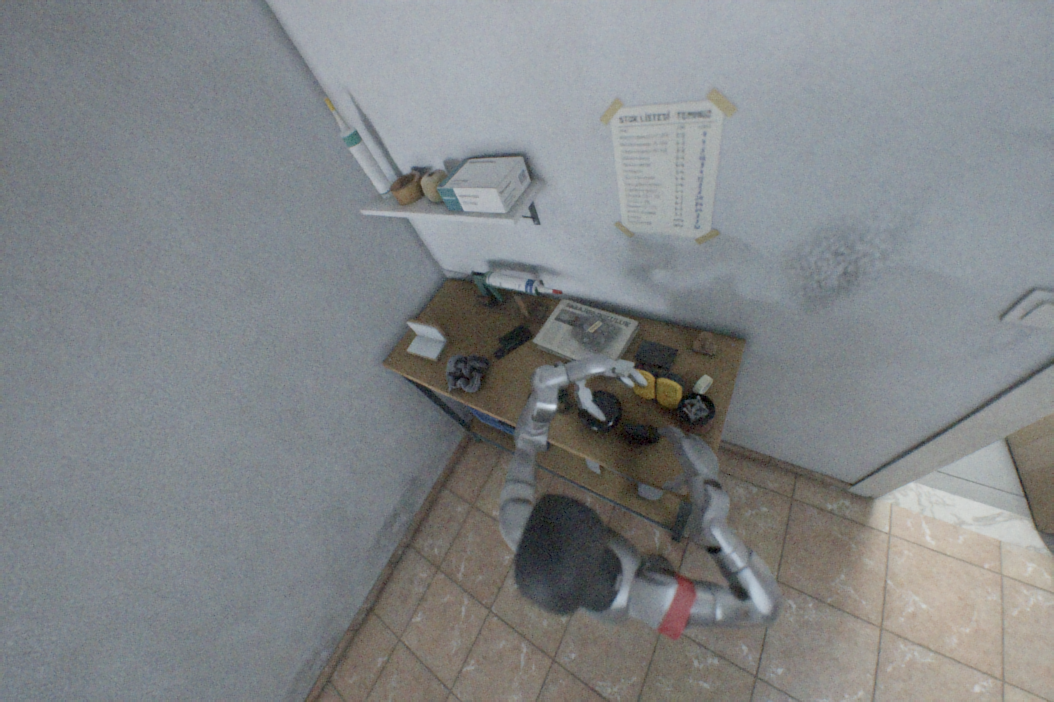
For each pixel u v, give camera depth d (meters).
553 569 0.409
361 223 1.194
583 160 0.780
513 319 1.289
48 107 0.585
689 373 0.959
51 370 0.670
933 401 0.821
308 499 1.268
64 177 0.626
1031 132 0.402
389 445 1.548
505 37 0.642
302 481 1.232
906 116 0.459
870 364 0.833
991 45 0.367
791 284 0.771
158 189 0.752
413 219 1.335
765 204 0.661
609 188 0.807
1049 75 0.358
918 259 0.596
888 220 0.574
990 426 0.775
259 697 1.256
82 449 0.736
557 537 0.427
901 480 1.138
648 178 0.737
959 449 0.883
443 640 1.498
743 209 0.691
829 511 1.348
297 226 1.026
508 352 1.197
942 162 0.476
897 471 1.097
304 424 1.192
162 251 0.785
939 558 1.158
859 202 0.576
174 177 0.770
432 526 1.819
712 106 0.573
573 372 0.663
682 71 0.555
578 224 0.946
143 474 0.843
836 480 1.346
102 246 0.697
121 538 0.826
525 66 0.670
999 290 0.562
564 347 1.100
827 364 0.904
